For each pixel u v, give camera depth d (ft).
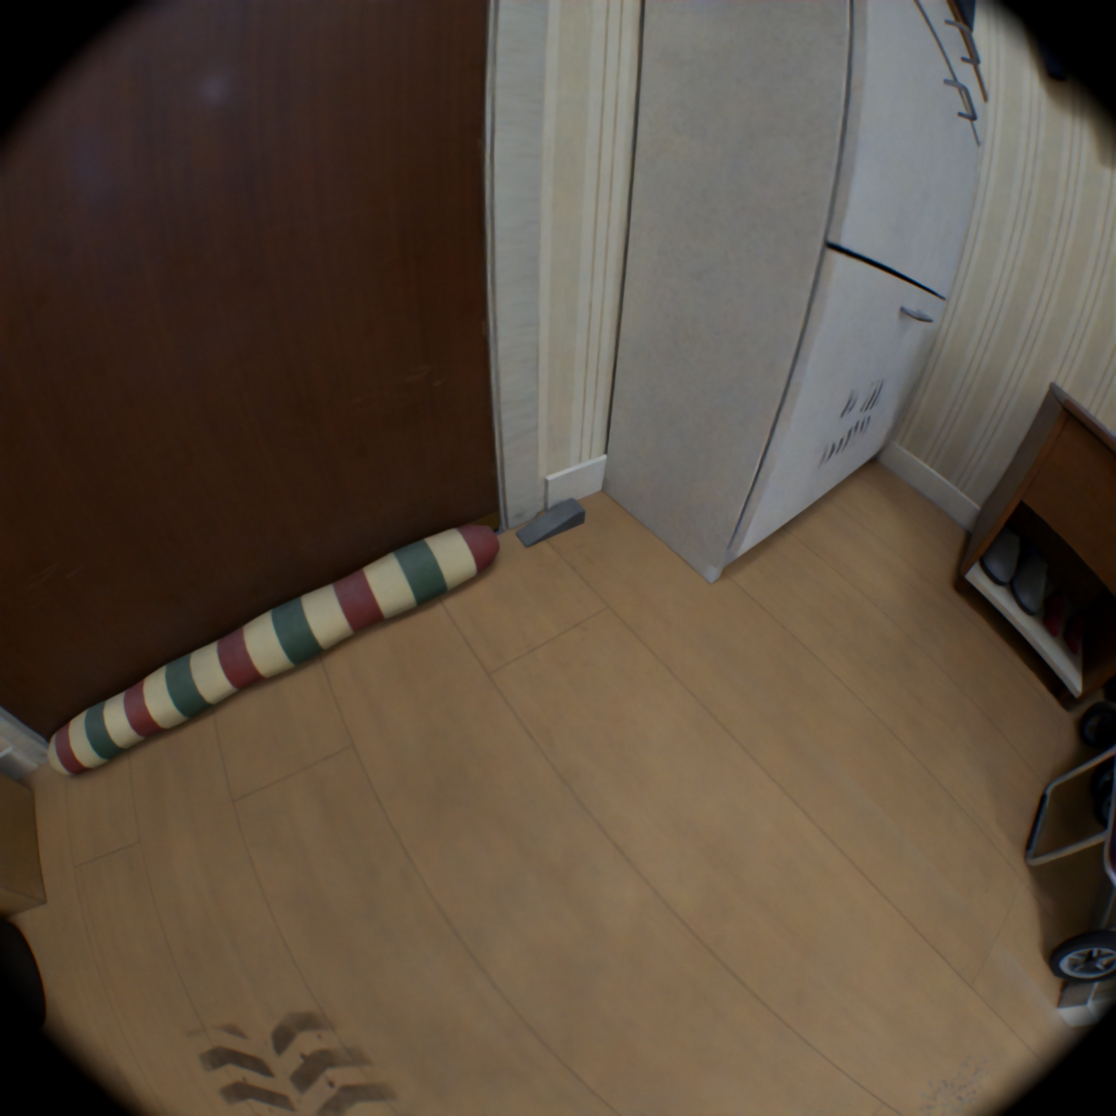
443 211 1.100
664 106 0.976
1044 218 0.883
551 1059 0.695
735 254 1.185
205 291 0.804
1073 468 1.102
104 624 1.079
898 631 1.886
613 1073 0.651
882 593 2.073
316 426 1.354
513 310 1.491
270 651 1.490
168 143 0.402
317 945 0.888
